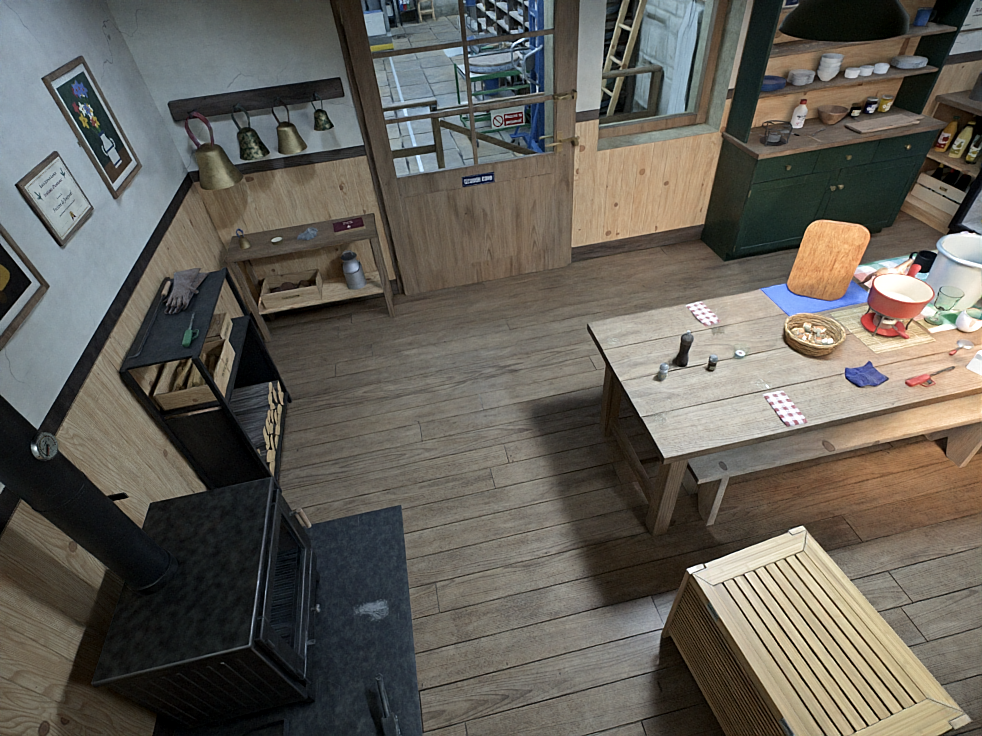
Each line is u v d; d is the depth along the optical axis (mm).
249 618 1631
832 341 2260
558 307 3905
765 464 2233
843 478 2657
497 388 3328
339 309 4111
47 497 1347
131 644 1601
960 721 1413
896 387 2100
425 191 3629
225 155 3129
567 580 2384
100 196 2289
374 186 3579
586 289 4045
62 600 1649
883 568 2311
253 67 2996
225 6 2790
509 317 3867
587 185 3913
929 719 1421
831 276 2443
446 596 2374
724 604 1683
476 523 2635
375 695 2098
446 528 2628
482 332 3758
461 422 3141
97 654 1749
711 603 1689
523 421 3108
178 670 1601
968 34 3736
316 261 3874
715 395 2145
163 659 1561
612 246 4325
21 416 1274
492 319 3861
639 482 2583
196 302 2478
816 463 2734
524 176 3703
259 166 3355
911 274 2293
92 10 2531
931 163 4370
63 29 2262
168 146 3076
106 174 2355
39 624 1547
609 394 2730
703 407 2103
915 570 2295
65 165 2066
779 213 3884
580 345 3569
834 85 3508
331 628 2305
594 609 2288
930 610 2171
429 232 3836
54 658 1576
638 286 4020
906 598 2213
